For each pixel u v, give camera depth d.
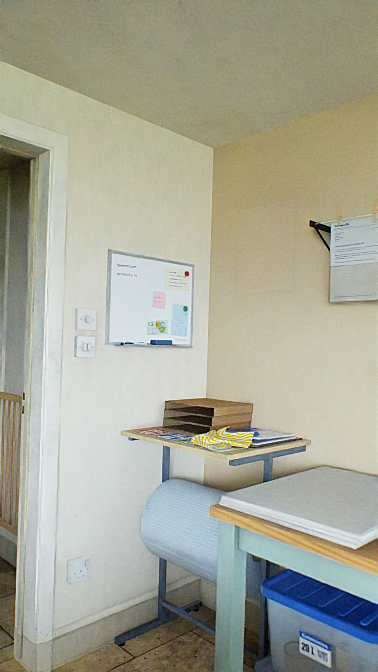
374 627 1.369
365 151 2.021
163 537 2.094
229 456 1.770
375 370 1.966
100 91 2.056
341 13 1.534
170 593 2.431
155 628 2.326
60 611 2.049
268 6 1.513
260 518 1.490
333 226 1.944
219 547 1.598
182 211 2.474
